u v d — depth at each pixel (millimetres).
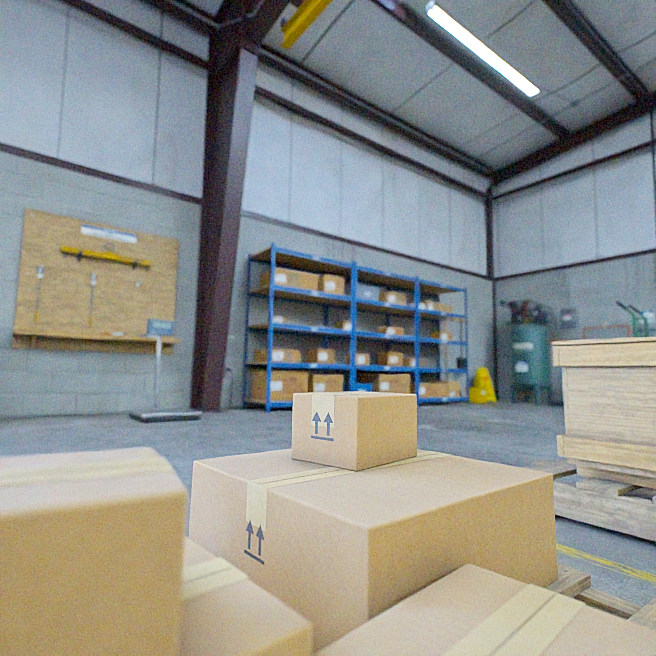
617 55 6194
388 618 367
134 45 5016
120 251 4531
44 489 227
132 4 5016
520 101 7073
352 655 318
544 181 8248
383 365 6322
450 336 7204
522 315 7595
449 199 8462
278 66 6022
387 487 555
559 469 1434
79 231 4318
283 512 509
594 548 1101
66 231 4251
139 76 4996
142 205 4725
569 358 1339
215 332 4613
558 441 1345
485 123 7692
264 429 3297
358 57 6119
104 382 4363
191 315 4955
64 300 4193
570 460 1331
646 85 7029
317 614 450
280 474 616
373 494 521
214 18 5282
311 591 460
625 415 1228
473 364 8218
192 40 5408
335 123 6541
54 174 4250
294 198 6194
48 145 4386
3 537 190
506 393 8485
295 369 5759
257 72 5953
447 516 485
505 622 365
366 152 7177
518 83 6424
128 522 213
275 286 4916
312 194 6375
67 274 4225
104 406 4347
